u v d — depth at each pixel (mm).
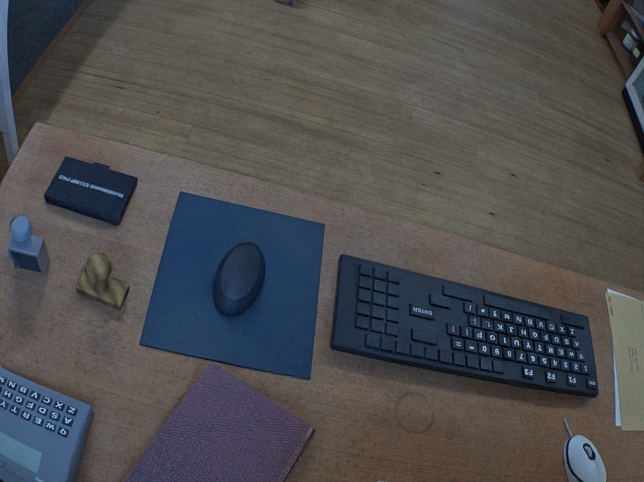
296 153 1846
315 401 635
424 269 777
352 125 1988
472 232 1865
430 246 802
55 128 741
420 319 708
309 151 1866
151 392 589
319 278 722
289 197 783
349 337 665
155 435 564
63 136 738
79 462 515
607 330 810
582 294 835
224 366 629
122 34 1960
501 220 1935
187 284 668
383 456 618
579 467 641
